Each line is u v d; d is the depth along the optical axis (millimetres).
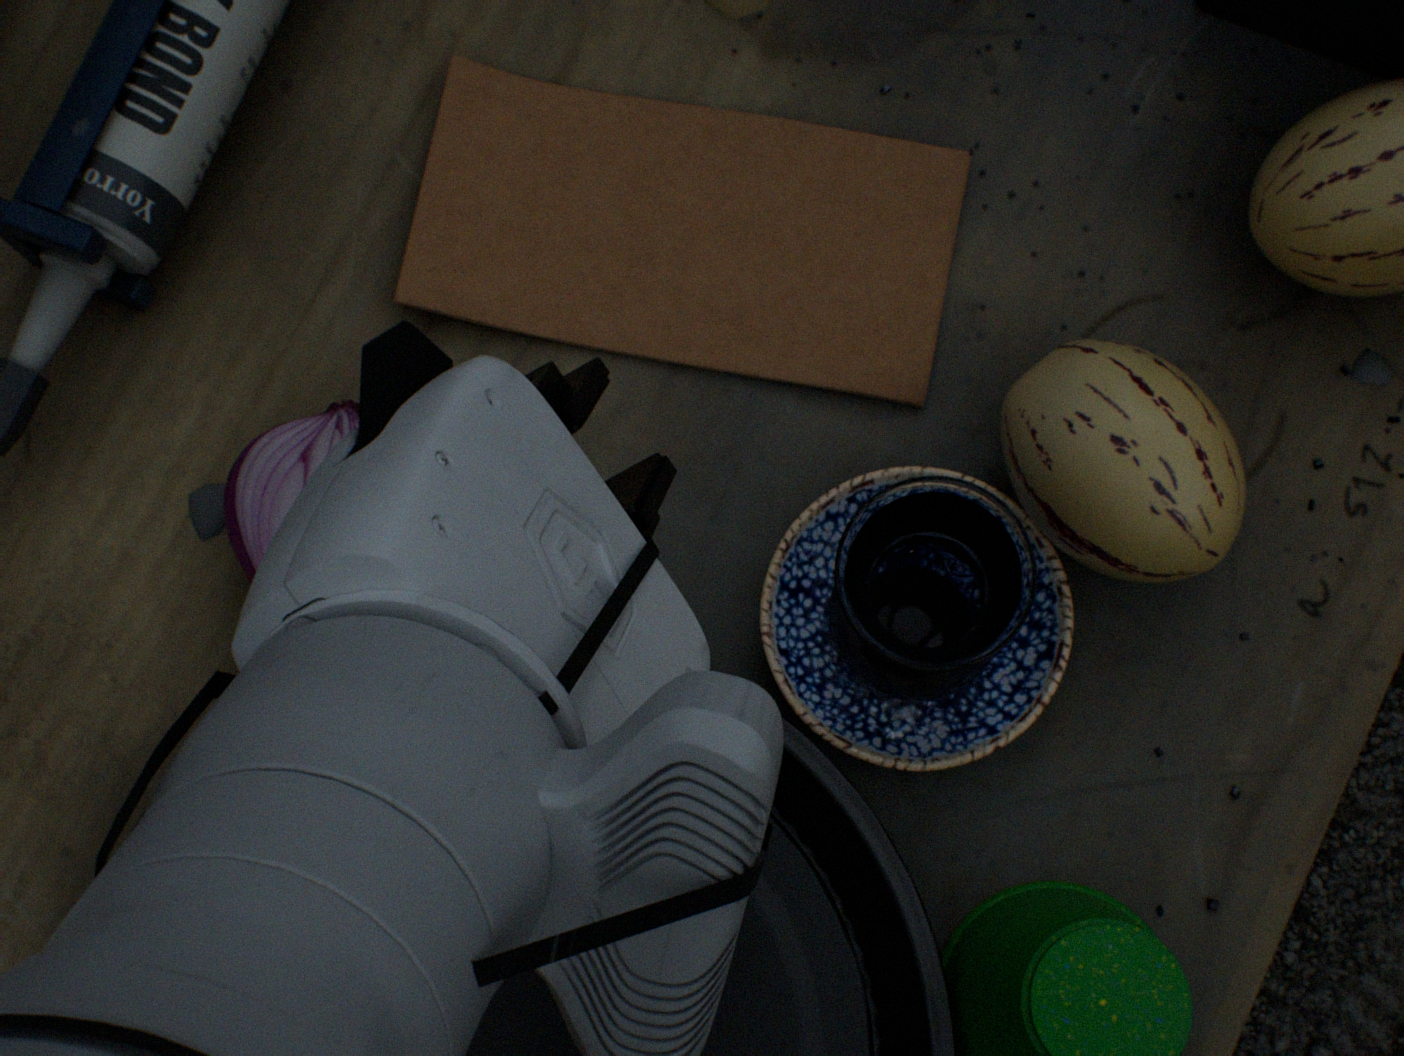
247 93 780
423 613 396
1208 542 678
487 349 758
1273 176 711
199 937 303
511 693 386
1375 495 740
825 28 782
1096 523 680
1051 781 721
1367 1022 1451
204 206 771
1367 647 729
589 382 538
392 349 479
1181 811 718
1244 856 715
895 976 693
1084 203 765
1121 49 777
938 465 745
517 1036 704
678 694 374
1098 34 778
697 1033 401
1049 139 771
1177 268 759
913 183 761
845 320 751
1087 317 756
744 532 742
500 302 755
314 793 341
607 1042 402
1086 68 776
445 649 384
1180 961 708
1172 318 755
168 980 292
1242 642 730
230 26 739
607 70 780
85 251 708
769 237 758
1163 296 757
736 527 742
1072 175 768
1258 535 738
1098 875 714
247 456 690
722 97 777
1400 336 752
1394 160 690
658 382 754
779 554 715
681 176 765
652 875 381
